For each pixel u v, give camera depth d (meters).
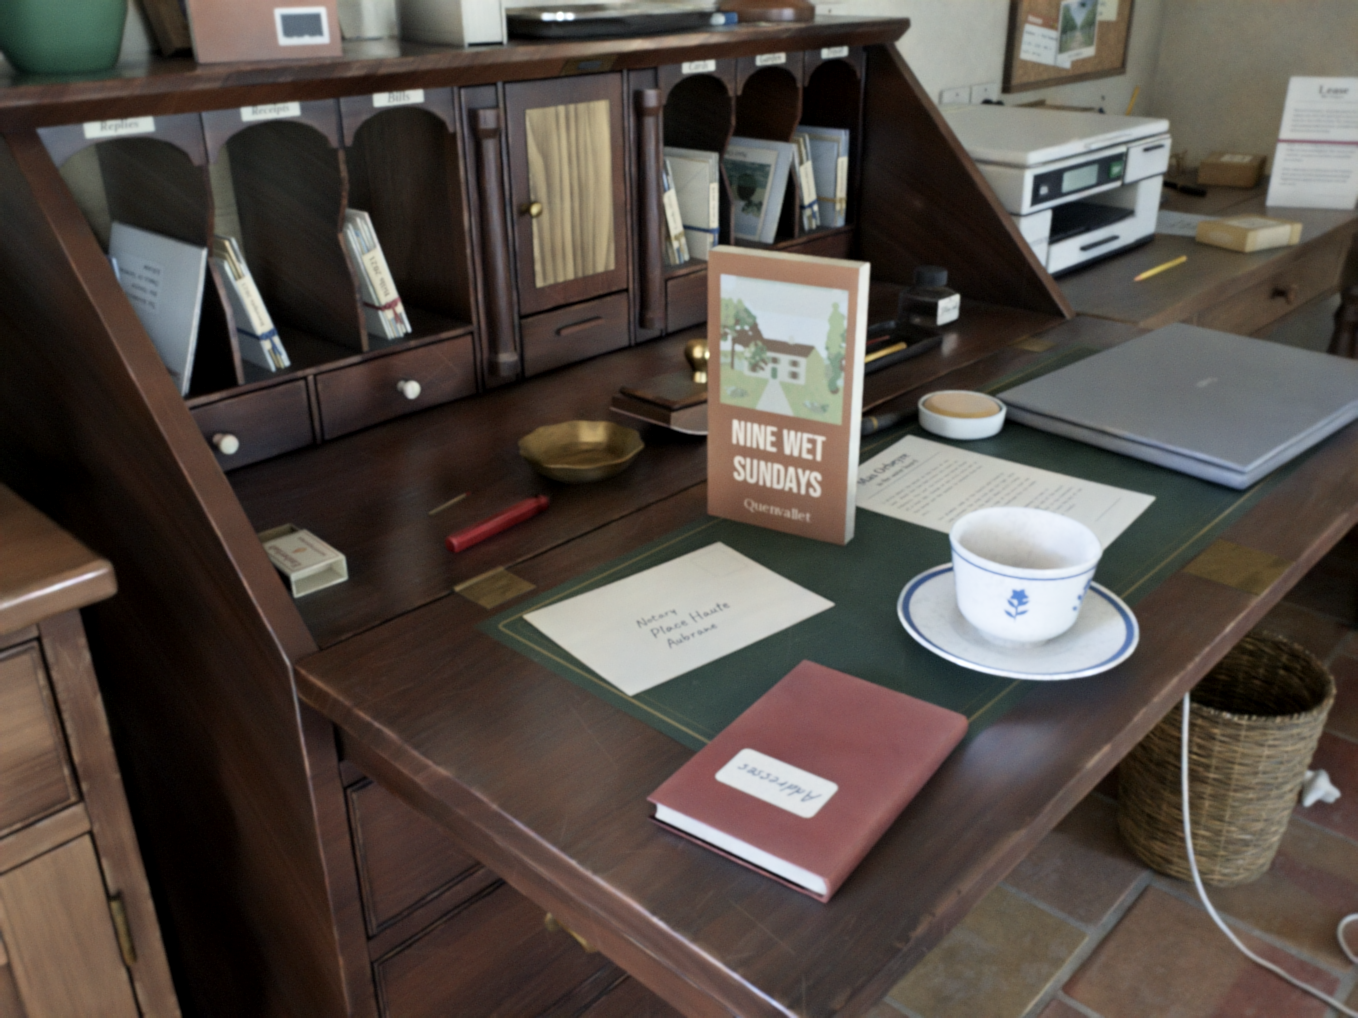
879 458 0.986
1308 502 0.904
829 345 0.791
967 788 0.601
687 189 1.323
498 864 0.659
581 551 0.840
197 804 0.920
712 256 0.810
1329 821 1.720
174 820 0.976
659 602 0.772
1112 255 1.671
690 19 1.202
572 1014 1.031
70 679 0.721
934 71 1.920
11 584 0.667
